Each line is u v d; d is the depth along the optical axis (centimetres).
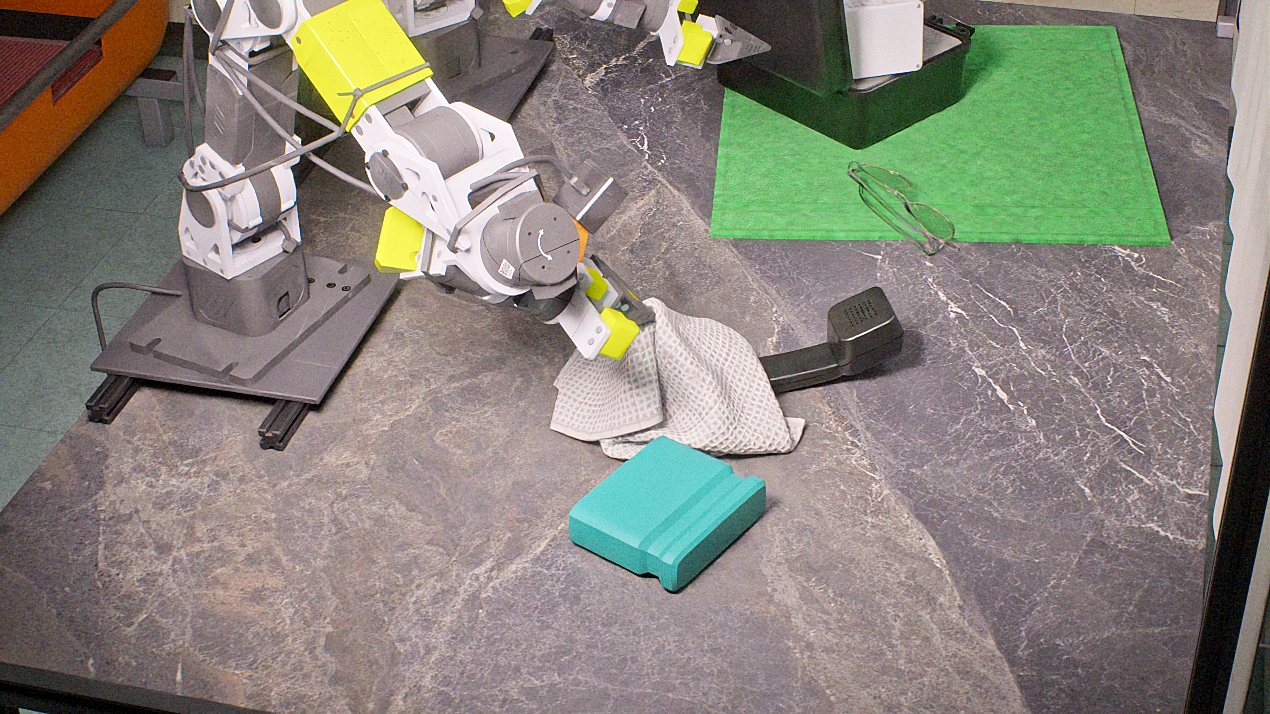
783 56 188.4
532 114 203.1
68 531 150.5
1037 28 215.6
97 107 325.2
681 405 155.4
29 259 323.3
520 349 168.8
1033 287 174.7
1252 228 147.3
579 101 205.1
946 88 199.0
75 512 152.4
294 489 154.0
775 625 140.2
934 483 152.8
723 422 153.1
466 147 140.3
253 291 162.5
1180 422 158.3
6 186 299.9
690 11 173.4
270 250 163.9
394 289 173.0
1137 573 143.8
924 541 147.2
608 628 140.4
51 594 144.7
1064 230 181.6
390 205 188.9
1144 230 181.3
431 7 198.3
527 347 169.0
